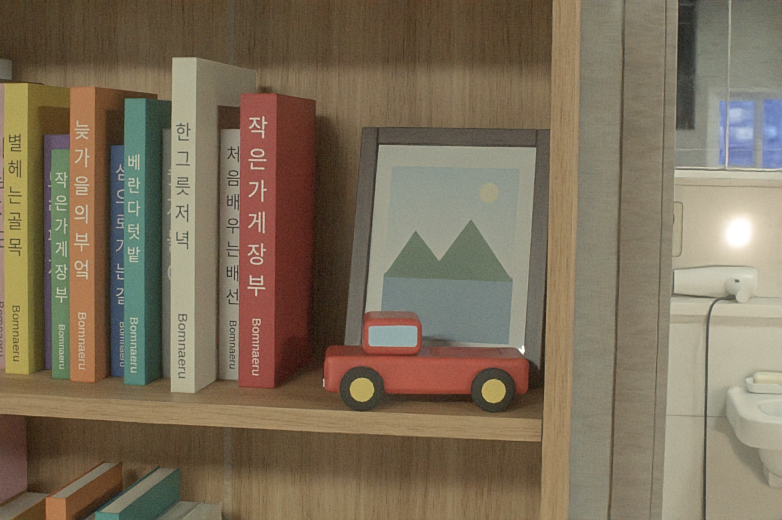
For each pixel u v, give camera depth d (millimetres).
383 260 1262
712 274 3061
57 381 1198
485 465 1370
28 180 1218
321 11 1362
